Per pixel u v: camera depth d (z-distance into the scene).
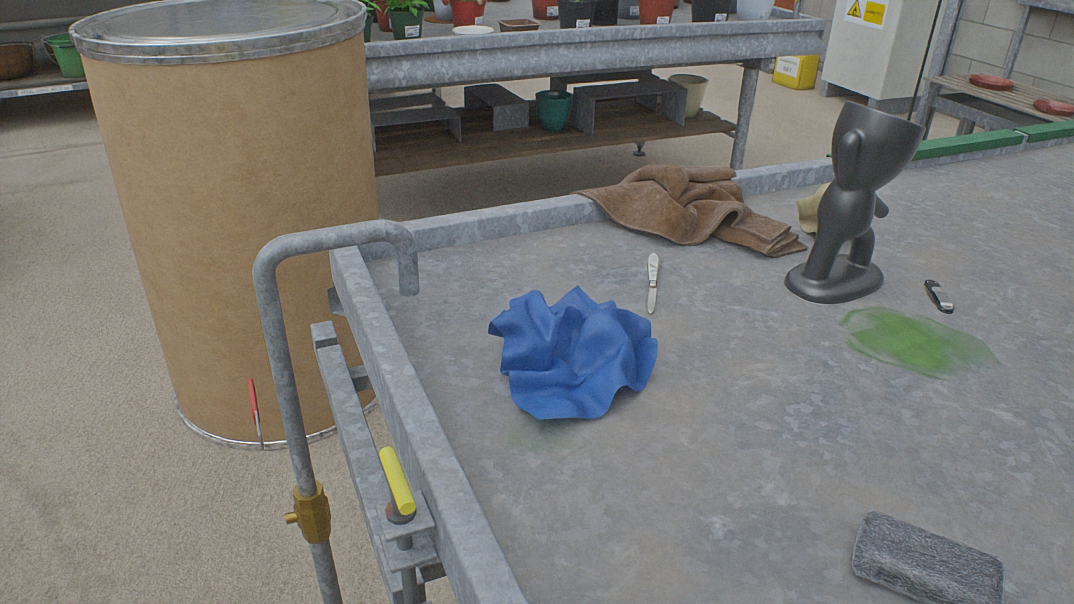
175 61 1.148
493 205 2.790
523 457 0.600
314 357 1.533
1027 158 1.310
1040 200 1.127
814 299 0.823
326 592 0.942
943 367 0.720
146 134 1.227
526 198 2.855
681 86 2.678
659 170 0.996
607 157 3.285
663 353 0.733
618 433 0.628
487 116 2.698
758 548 0.520
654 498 0.562
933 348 0.748
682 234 0.939
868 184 0.768
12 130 3.544
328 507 0.880
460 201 2.817
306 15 1.358
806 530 0.535
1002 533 0.531
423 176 3.036
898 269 0.904
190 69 1.163
